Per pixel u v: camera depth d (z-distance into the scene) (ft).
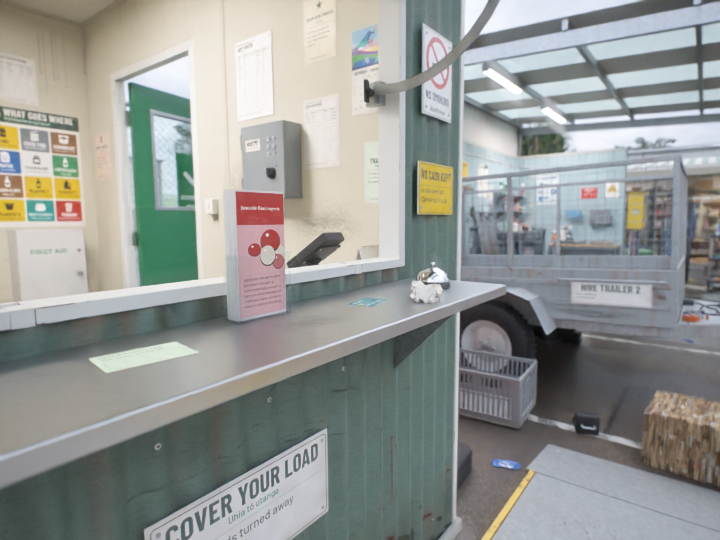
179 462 2.461
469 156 25.071
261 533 2.878
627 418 8.338
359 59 5.307
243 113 6.644
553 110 25.495
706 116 25.392
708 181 40.448
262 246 2.460
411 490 4.575
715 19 12.239
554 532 5.137
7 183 8.681
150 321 2.232
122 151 9.165
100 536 2.117
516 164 31.253
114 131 9.126
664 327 8.218
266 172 5.867
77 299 2.025
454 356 5.089
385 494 4.174
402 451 4.350
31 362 1.743
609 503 5.652
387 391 4.076
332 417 3.479
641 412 8.591
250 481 2.779
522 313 9.777
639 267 11.869
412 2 3.949
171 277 10.186
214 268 7.460
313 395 3.266
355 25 5.306
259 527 2.861
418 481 4.607
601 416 8.429
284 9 5.975
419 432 4.553
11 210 8.757
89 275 9.958
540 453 6.998
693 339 13.704
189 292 2.389
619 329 8.709
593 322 8.978
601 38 13.906
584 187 29.321
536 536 5.074
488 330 9.822
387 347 4.031
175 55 7.619
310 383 3.248
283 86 6.114
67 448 1.159
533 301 9.074
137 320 2.201
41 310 1.856
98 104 9.444
